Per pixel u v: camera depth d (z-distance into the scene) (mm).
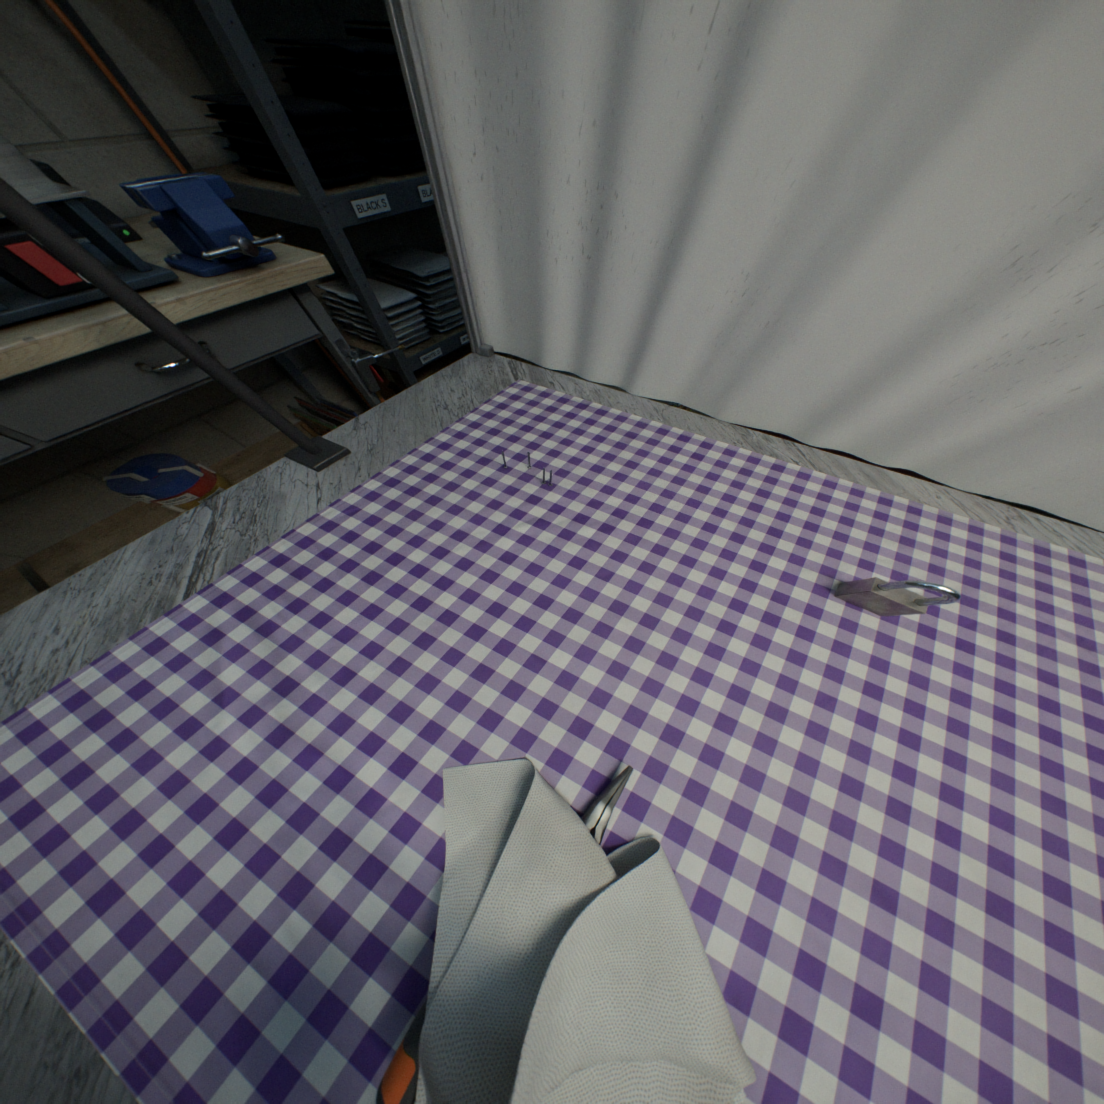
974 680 284
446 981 173
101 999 183
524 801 232
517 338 518
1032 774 248
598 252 354
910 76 197
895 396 349
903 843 225
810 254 283
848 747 255
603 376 502
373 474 402
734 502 388
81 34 526
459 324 1153
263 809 229
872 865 219
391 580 325
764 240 291
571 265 381
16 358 454
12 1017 180
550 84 261
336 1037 178
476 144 322
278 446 1206
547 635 298
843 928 203
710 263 318
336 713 261
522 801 232
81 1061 173
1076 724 267
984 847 225
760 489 400
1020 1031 183
